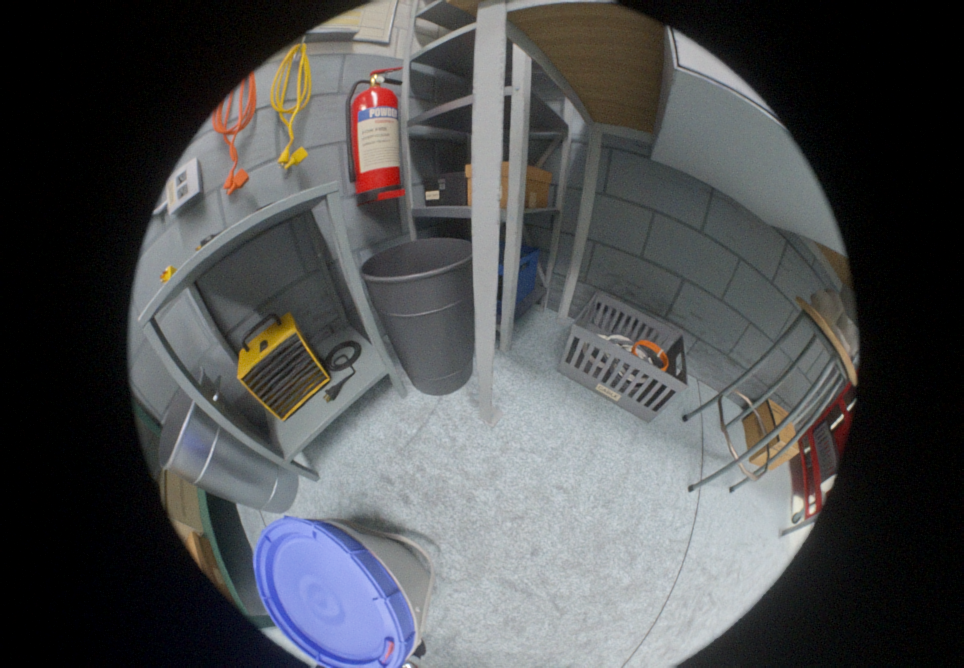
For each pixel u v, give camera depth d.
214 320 0.191
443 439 0.535
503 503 0.412
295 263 0.396
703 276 0.475
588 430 0.556
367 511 0.356
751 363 0.425
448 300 0.410
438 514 0.383
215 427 0.124
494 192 0.190
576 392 0.660
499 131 0.136
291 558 0.093
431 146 0.546
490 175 0.178
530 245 0.861
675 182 0.358
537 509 0.398
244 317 0.295
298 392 0.369
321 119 0.184
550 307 1.015
